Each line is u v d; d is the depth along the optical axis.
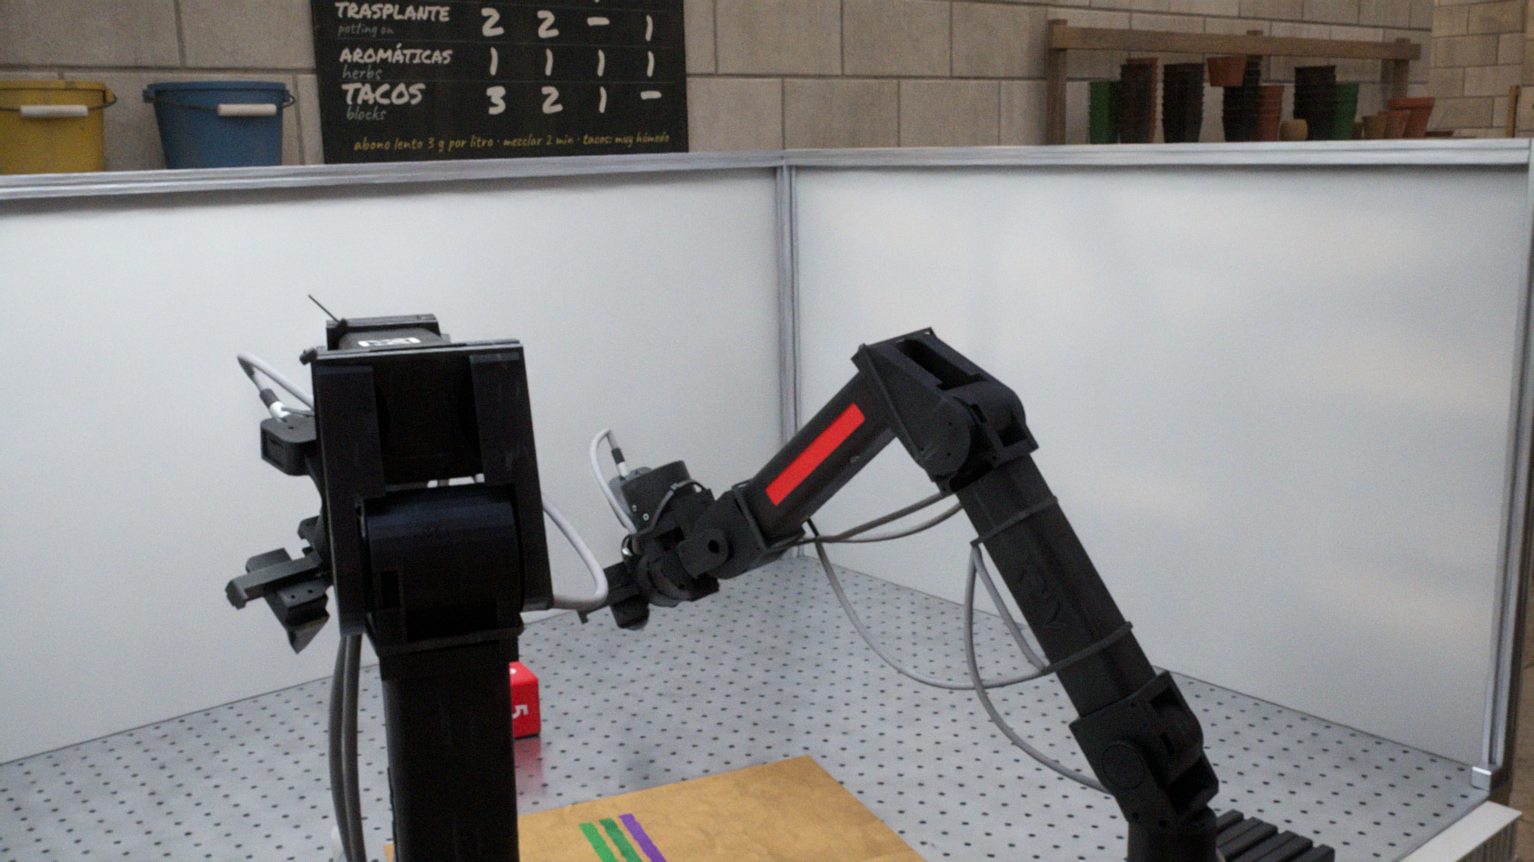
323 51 2.605
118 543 1.403
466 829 0.613
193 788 1.300
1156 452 1.492
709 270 1.824
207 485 1.451
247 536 1.485
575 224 1.687
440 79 2.766
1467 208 1.209
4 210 1.298
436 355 0.587
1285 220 1.340
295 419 0.943
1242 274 1.383
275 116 2.351
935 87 3.707
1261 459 1.397
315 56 2.606
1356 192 1.282
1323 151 1.284
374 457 0.574
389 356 0.583
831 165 1.814
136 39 2.405
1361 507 1.323
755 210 1.859
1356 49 4.943
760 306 1.887
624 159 1.695
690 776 1.299
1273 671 1.422
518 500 0.587
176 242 1.399
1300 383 1.353
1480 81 9.314
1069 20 4.031
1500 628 1.221
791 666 1.562
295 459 0.914
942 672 1.533
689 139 3.203
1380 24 5.214
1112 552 1.557
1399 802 1.214
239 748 1.385
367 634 0.587
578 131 2.989
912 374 1.032
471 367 0.593
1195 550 1.473
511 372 0.598
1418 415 1.268
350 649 0.633
